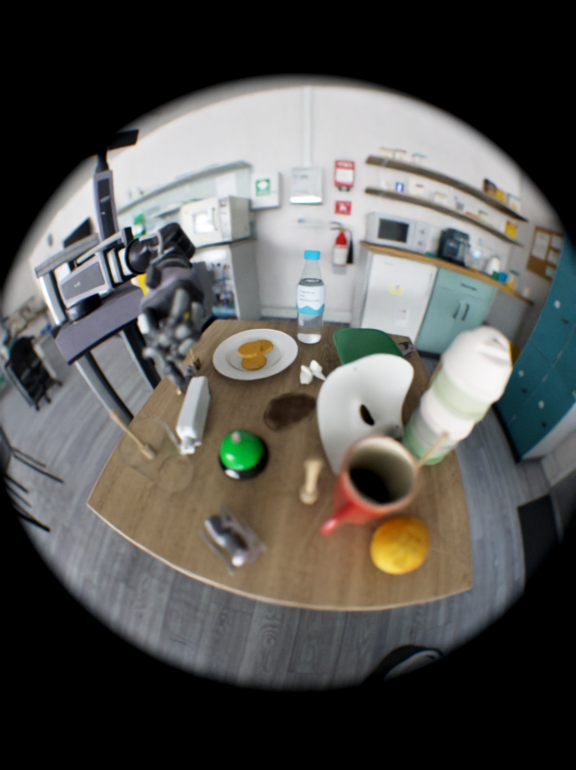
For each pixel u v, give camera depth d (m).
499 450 0.949
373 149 0.902
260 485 0.250
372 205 1.307
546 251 0.598
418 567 0.155
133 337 0.716
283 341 0.472
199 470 0.260
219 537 0.171
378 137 0.793
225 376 0.408
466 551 0.151
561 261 0.348
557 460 0.618
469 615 0.286
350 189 1.241
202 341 0.512
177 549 0.174
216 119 0.715
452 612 0.342
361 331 0.421
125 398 1.340
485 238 1.137
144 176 1.090
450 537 0.173
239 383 0.392
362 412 0.339
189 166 1.109
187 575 0.564
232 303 1.905
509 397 1.000
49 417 1.093
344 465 0.177
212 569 0.163
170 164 1.050
